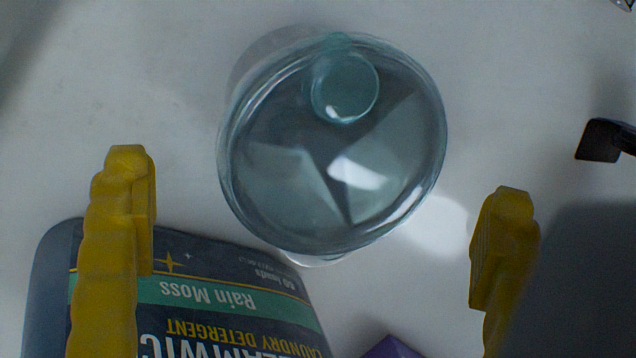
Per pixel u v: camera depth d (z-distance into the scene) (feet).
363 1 1.000
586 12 1.155
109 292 0.463
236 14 0.944
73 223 0.987
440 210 1.322
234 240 1.188
